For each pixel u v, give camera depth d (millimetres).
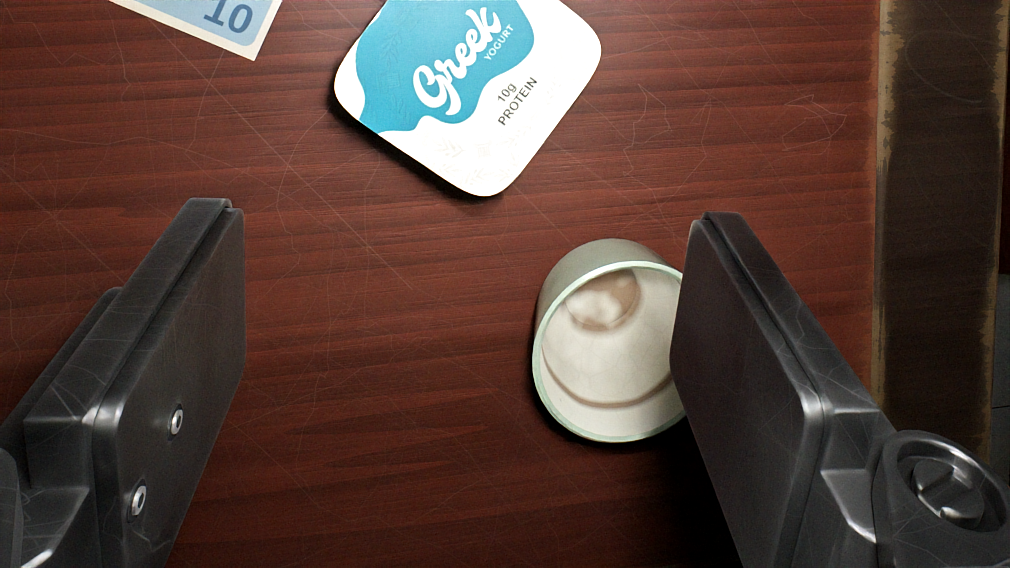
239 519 252
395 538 262
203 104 235
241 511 252
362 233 247
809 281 275
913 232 278
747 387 84
